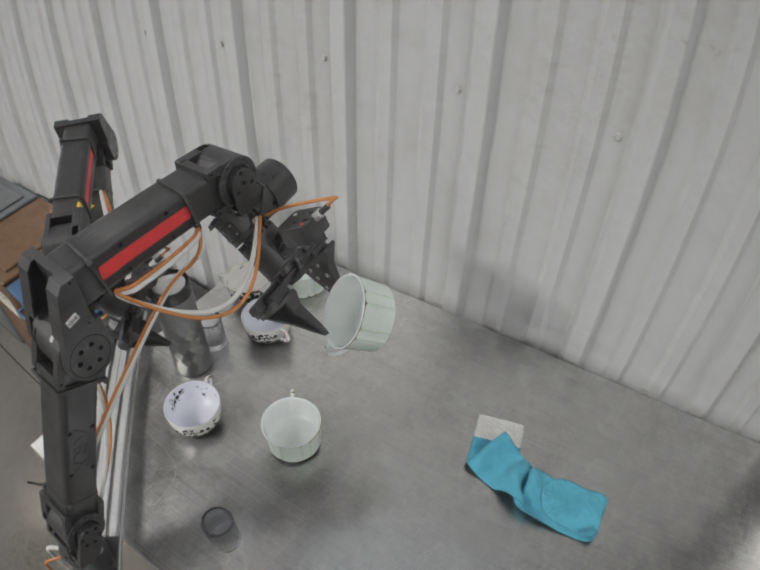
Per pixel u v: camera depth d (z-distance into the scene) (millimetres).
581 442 842
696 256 747
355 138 987
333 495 777
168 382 931
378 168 994
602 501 744
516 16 699
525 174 834
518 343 1012
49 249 707
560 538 717
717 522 711
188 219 559
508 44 731
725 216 686
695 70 603
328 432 862
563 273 908
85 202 761
